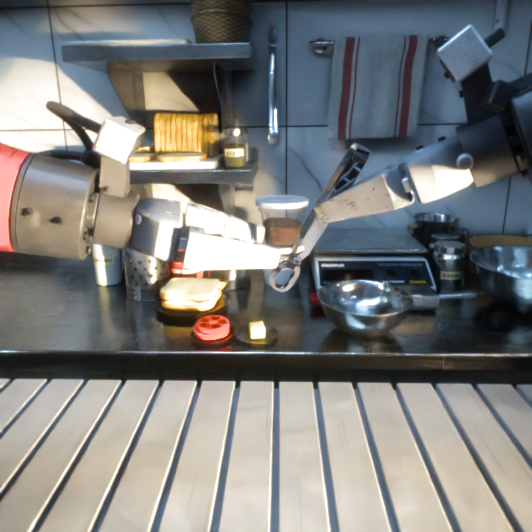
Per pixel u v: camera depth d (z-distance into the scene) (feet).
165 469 1.756
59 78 3.979
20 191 1.124
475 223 4.195
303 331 2.779
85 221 1.200
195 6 3.132
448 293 3.039
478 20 3.721
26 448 1.881
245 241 1.255
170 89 3.969
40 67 3.959
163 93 3.981
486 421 2.004
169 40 3.071
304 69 3.879
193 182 3.335
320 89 3.919
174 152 3.689
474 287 3.447
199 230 1.179
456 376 2.647
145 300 3.269
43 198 1.136
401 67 3.668
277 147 4.072
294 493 1.635
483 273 2.968
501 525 1.496
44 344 2.667
